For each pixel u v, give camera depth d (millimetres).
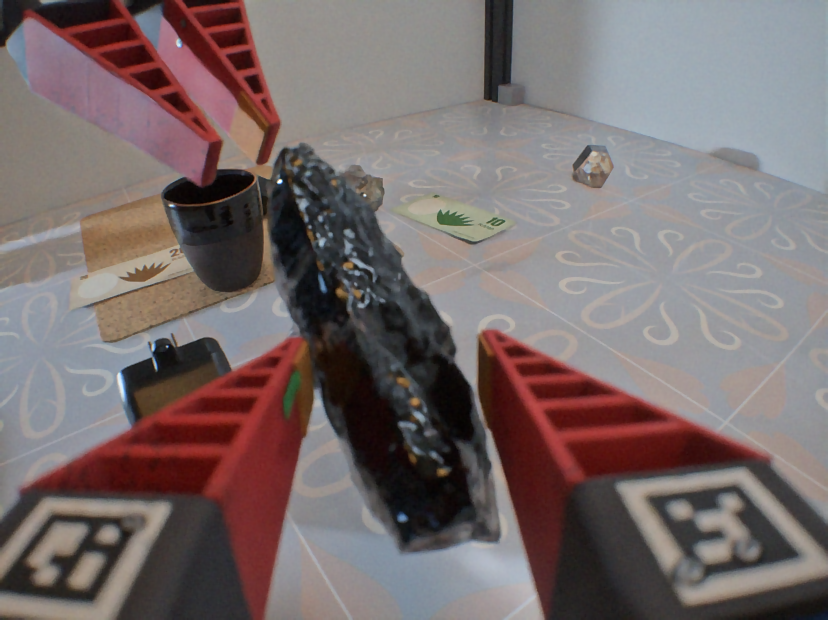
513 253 477
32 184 631
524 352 108
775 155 621
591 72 824
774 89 587
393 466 104
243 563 66
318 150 778
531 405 81
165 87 137
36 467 286
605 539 51
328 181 136
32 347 391
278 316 411
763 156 636
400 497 104
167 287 455
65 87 135
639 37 723
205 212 377
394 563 235
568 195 586
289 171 130
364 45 821
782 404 298
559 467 64
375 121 904
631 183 613
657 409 77
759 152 639
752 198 569
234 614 60
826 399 297
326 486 274
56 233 588
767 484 56
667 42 689
